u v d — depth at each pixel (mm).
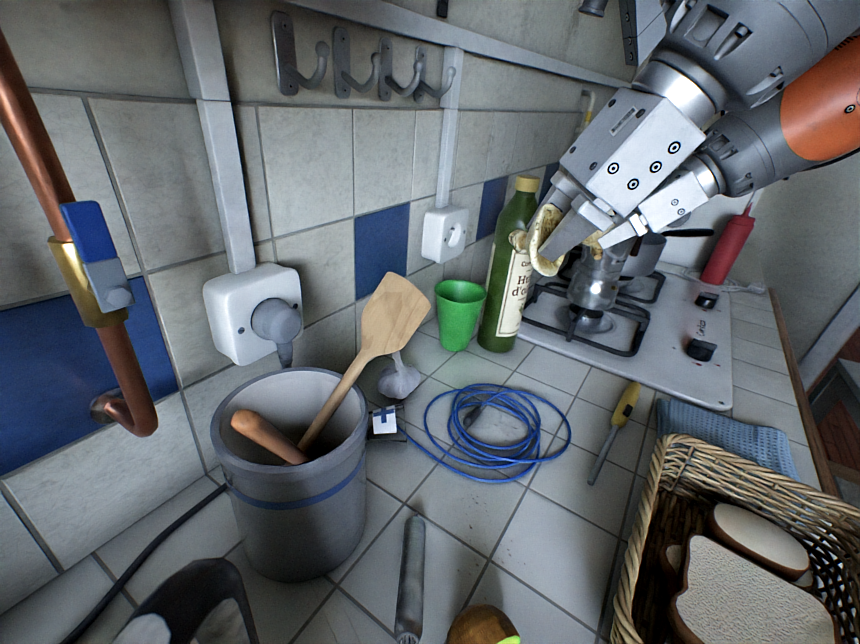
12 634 313
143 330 326
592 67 1076
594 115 1257
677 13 255
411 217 591
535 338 721
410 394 576
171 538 375
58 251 213
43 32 237
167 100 288
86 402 310
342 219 474
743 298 979
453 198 676
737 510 400
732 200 1062
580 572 377
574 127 1102
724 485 427
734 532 379
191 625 154
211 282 355
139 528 382
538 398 586
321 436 408
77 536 343
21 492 299
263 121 350
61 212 193
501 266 608
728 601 324
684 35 252
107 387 319
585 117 1091
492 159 748
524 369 652
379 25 415
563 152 1097
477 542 394
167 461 387
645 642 330
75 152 257
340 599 341
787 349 776
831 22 231
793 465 499
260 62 339
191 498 411
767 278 1543
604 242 557
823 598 383
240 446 349
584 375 650
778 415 603
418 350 675
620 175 289
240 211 348
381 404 553
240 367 421
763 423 584
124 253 296
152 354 339
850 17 232
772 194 1445
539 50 773
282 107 361
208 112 300
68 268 218
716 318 851
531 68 771
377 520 405
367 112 447
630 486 467
